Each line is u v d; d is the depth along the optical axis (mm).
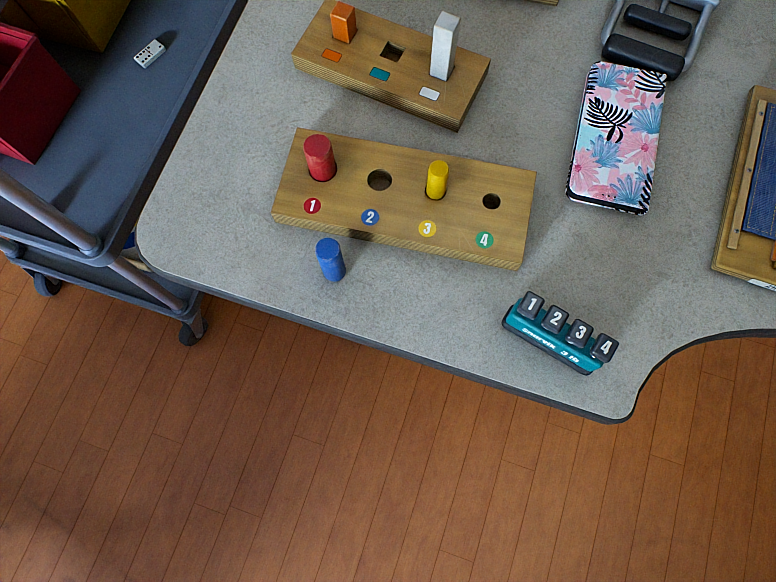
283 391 1257
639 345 516
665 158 573
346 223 534
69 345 1300
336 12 568
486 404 1237
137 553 1164
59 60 934
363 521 1172
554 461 1198
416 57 589
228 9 942
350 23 578
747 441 1201
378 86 579
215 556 1158
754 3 629
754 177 545
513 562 1142
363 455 1211
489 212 534
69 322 1317
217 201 571
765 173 546
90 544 1171
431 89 576
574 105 595
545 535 1155
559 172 571
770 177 544
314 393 1254
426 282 540
